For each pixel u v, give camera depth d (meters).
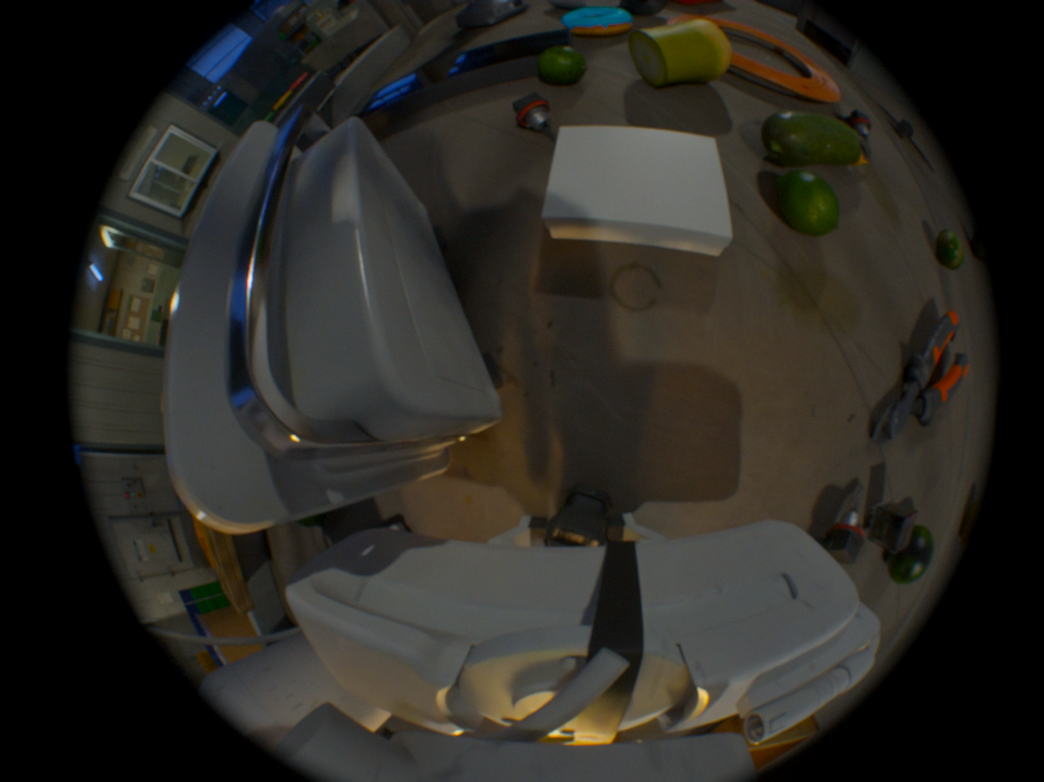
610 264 0.168
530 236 0.184
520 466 0.170
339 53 0.825
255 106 2.639
